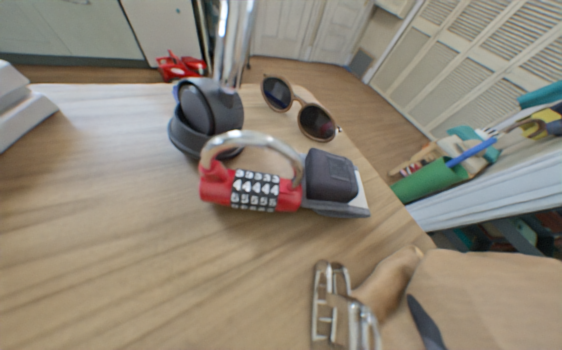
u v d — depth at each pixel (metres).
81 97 0.146
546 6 1.238
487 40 1.547
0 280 0.075
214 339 0.085
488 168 1.114
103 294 0.082
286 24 1.990
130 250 0.096
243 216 0.127
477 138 1.245
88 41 1.068
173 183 0.126
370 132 1.835
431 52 1.940
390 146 1.789
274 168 0.162
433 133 2.144
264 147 0.074
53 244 0.087
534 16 1.300
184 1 1.125
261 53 2.155
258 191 0.109
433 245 0.164
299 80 2.082
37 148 0.112
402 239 0.157
